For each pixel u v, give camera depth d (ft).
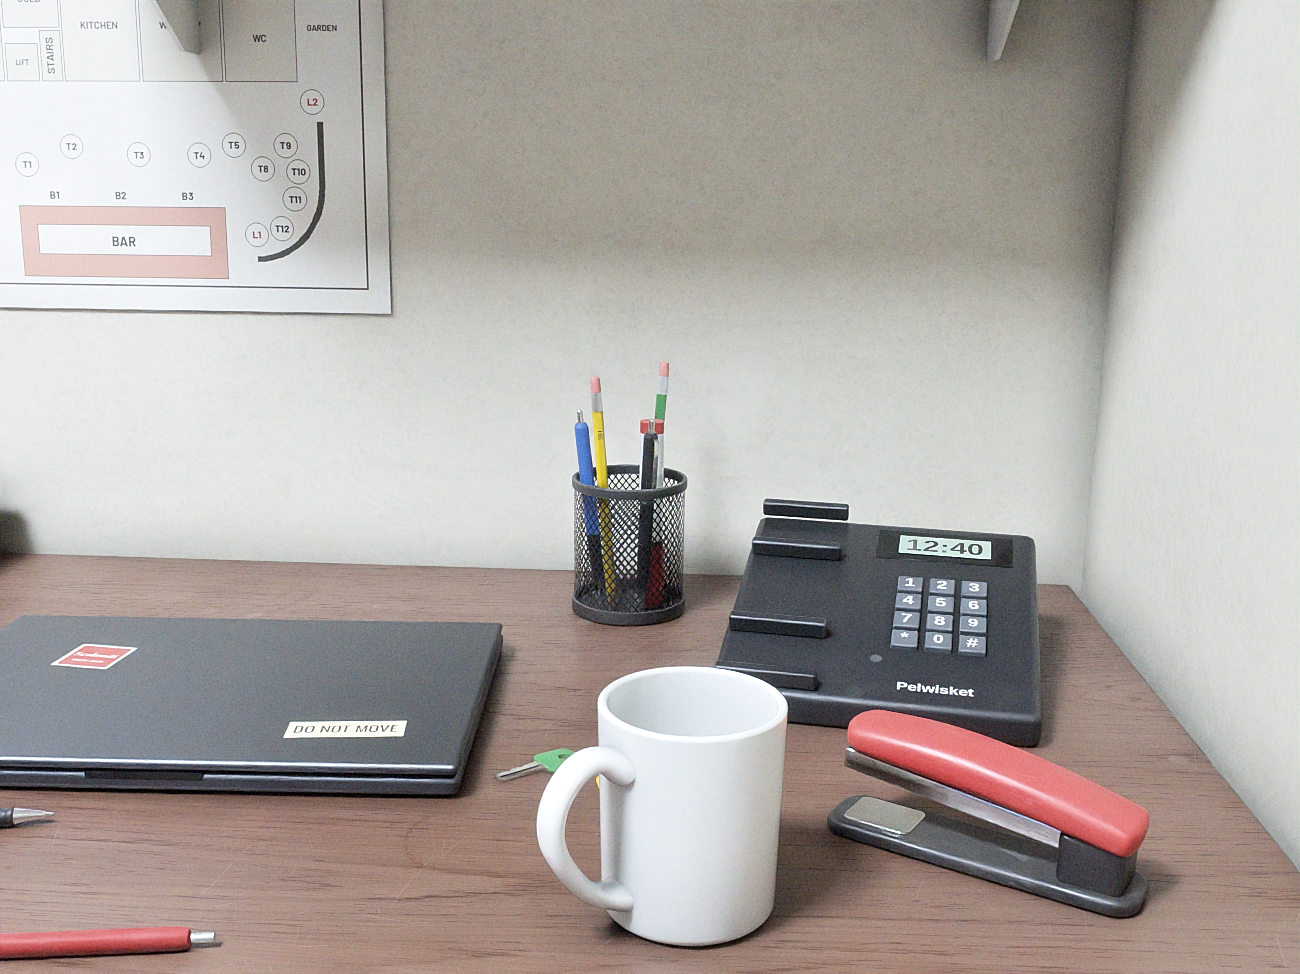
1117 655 2.943
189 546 3.560
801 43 3.183
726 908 1.809
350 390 3.438
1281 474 2.242
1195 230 2.680
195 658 2.663
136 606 3.168
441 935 1.845
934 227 3.265
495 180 3.296
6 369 3.475
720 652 2.686
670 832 1.774
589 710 2.612
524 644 2.962
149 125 3.301
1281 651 2.222
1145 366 2.978
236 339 3.424
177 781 2.226
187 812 2.178
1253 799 2.317
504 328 3.380
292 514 3.524
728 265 3.314
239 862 2.027
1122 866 1.901
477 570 3.488
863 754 2.114
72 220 3.366
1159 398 2.878
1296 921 1.902
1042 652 2.956
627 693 1.941
